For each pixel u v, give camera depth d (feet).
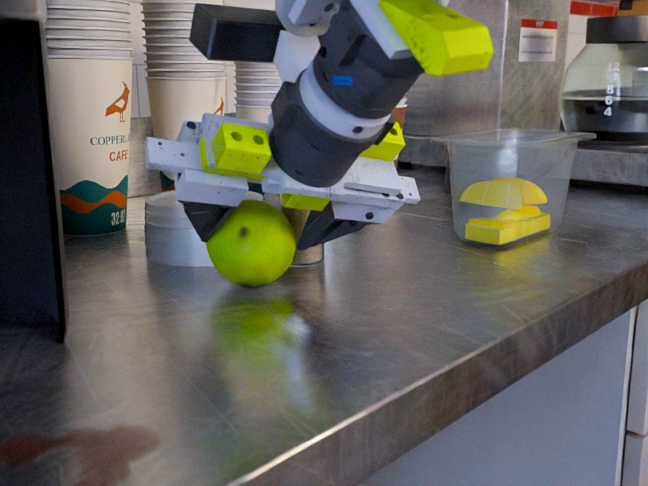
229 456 1.069
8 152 1.680
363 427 1.215
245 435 1.129
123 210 2.494
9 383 1.315
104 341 1.509
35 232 1.675
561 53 3.966
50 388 1.294
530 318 1.654
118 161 2.419
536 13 3.690
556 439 2.706
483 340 1.520
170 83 2.594
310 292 1.833
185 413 1.199
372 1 1.281
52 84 2.269
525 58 3.678
